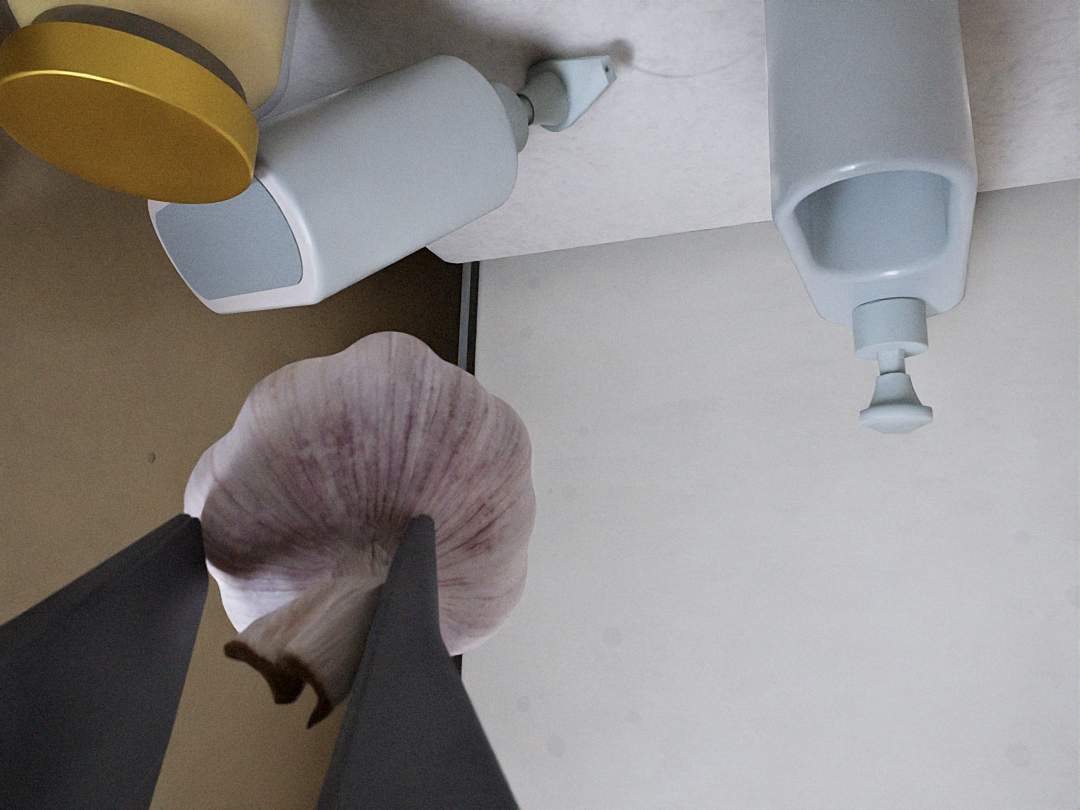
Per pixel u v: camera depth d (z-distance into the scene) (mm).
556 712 499
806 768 436
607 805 475
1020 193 453
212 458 108
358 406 103
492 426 112
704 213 460
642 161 400
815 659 446
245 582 103
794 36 241
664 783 464
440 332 762
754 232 512
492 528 110
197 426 460
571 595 511
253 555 101
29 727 69
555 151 392
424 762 55
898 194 304
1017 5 281
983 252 455
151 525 424
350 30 304
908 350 332
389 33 305
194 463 456
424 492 102
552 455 537
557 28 299
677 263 530
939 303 332
